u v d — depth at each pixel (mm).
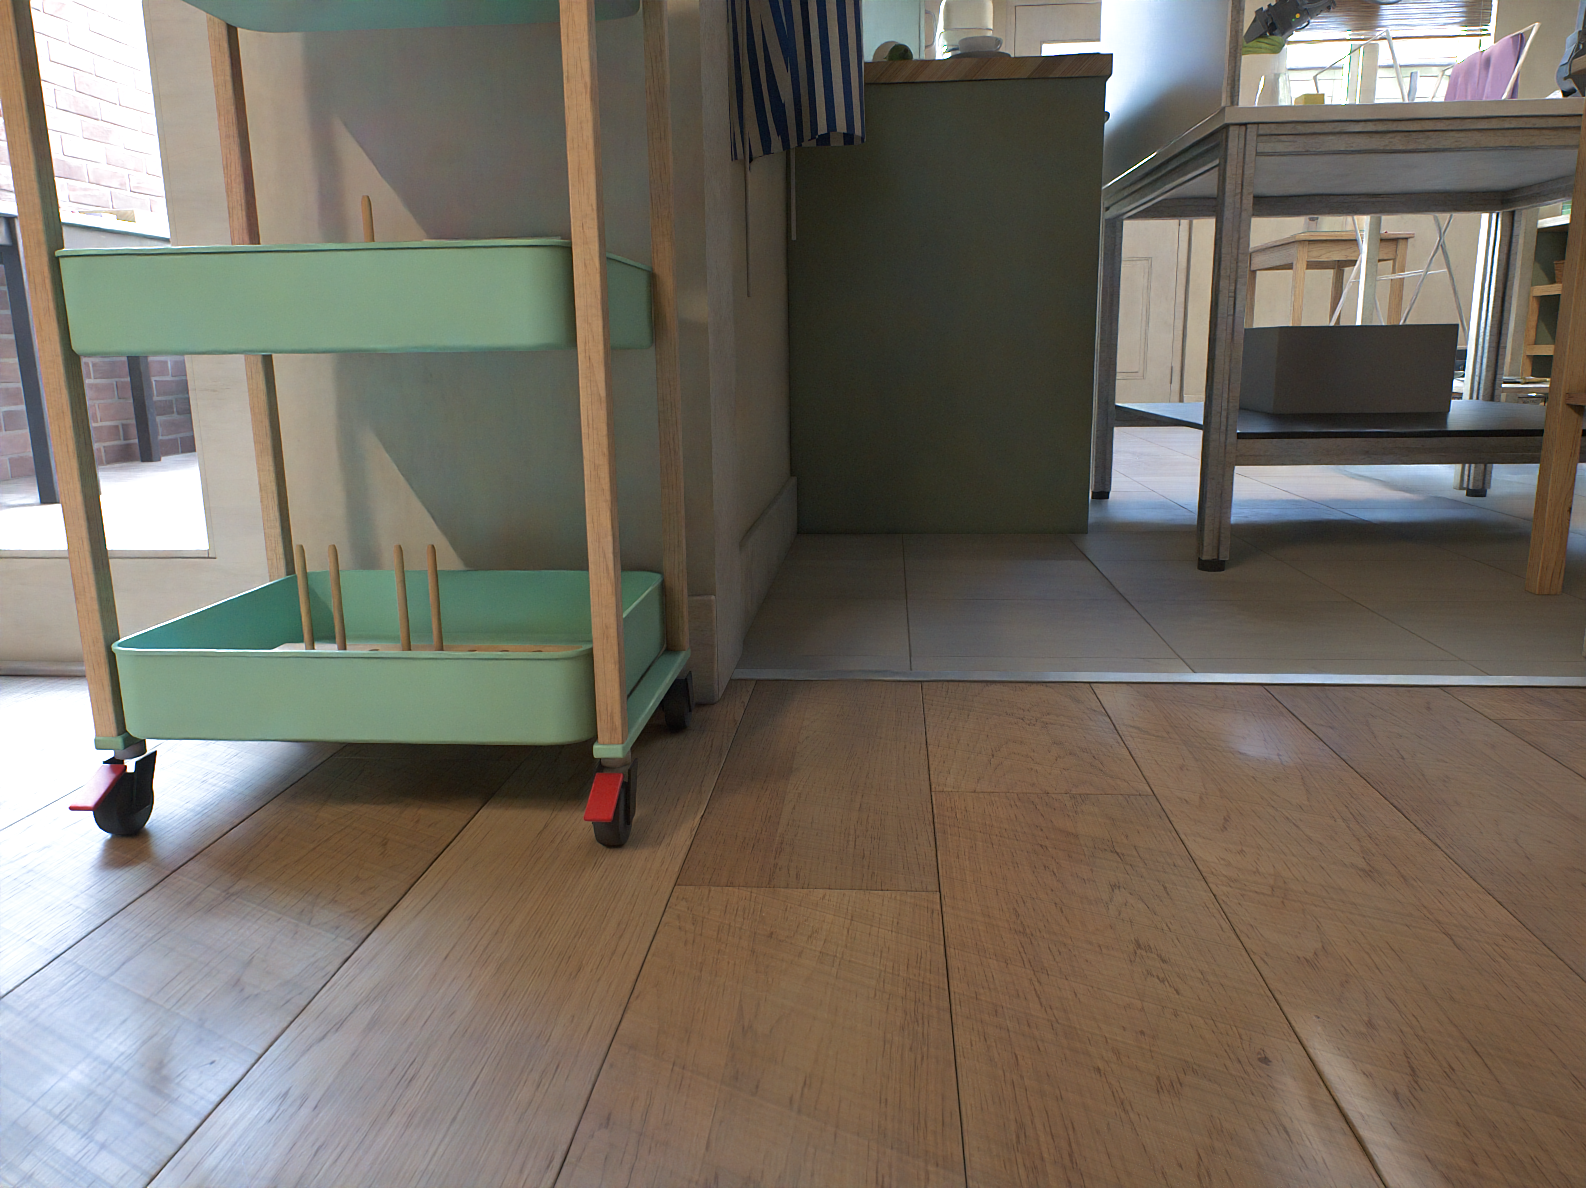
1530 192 2544
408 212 1176
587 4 766
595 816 846
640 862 864
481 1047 637
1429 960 713
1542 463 1703
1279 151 1786
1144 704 1225
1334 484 3083
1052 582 1861
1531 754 1063
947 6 2947
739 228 1565
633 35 1122
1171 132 2058
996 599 1744
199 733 889
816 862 860
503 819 947
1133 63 2348
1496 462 1865
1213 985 688
